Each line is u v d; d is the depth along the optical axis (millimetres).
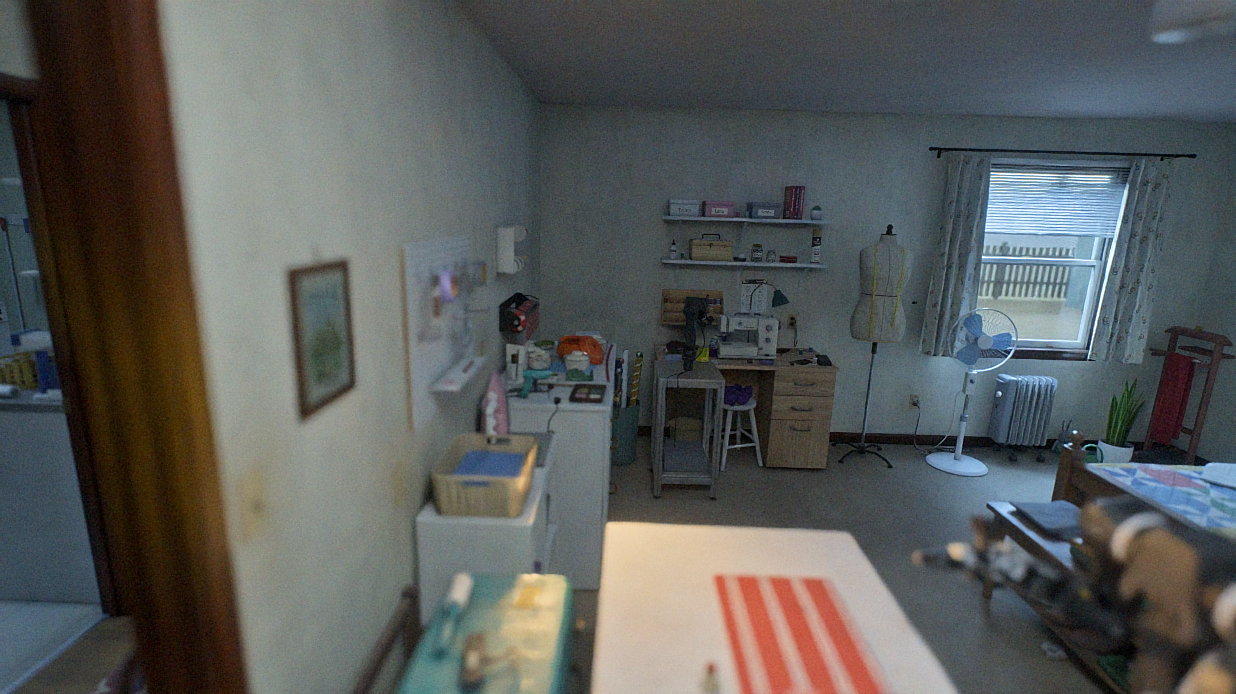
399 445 1721
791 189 4125
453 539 1831
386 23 1538
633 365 4640
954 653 2469
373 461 1542
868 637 1349
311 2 1175
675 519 3481
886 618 1414
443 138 2042
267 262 1057
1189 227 4343
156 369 834
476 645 1332
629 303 4532
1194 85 3120
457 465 2094
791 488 3920
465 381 1964
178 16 832
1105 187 4236
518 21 2376
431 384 1925
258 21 1011
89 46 738
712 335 4577
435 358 1958
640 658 1265
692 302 3696
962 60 2764
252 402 1027
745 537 1751
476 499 1829
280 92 1081
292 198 1130
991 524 1231
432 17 1891
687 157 4288
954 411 4387
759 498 3769
